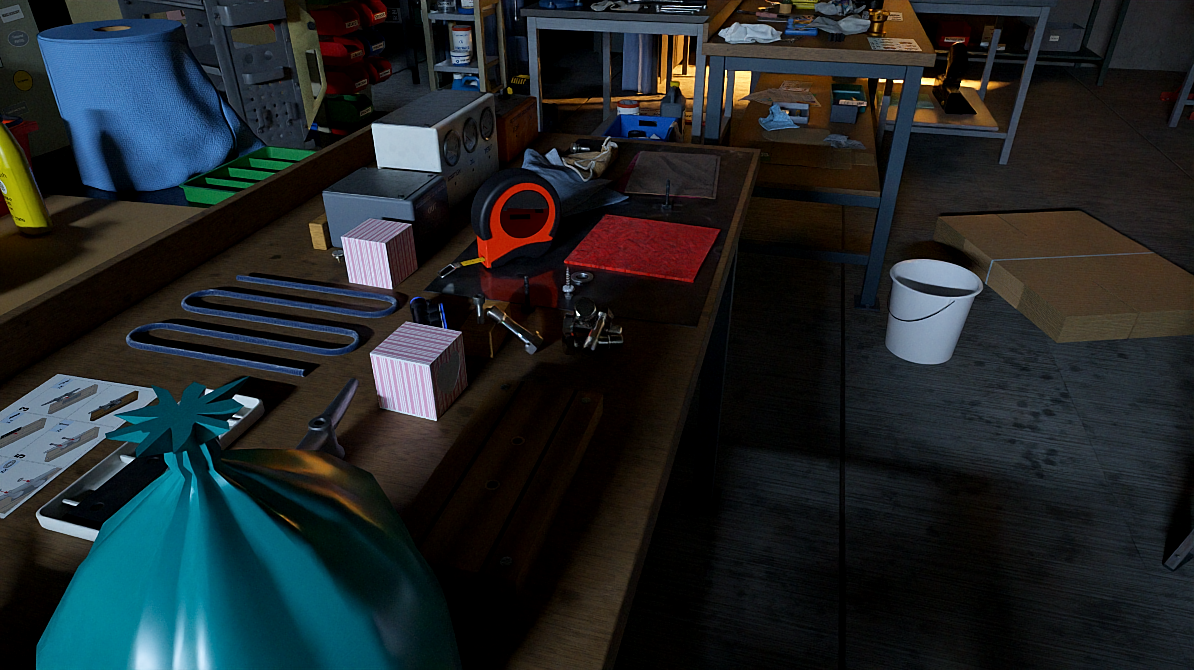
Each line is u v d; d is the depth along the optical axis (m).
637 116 3.741
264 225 1.168
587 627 0.541
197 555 0.322
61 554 0.601
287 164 1.661
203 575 0.319
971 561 1.759
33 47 4.043
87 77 1.463
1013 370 2.442
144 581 0.318
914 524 1.861
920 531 1.841
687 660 1.538
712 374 1.705
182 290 0.987
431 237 1.096
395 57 6.776
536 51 3.234
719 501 1.922
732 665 1.528
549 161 1.382
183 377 0.814
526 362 0.838
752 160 1.439
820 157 2.907
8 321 0.802
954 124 4.206
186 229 1.019
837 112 3.312
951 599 1.667
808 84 3.951
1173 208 3.638
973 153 4.373
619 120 3.746
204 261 1.058
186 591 0.319
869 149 3.001
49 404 0.772
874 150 2.990
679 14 2.997
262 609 0.328
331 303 0.956
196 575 0.320
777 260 3.151
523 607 0.556
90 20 4.056
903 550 1.789
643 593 1.682
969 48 6.088
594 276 1.016
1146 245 3.272
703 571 1.736
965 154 4.357
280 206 1.198
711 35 2.542
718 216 1.196
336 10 3.612
